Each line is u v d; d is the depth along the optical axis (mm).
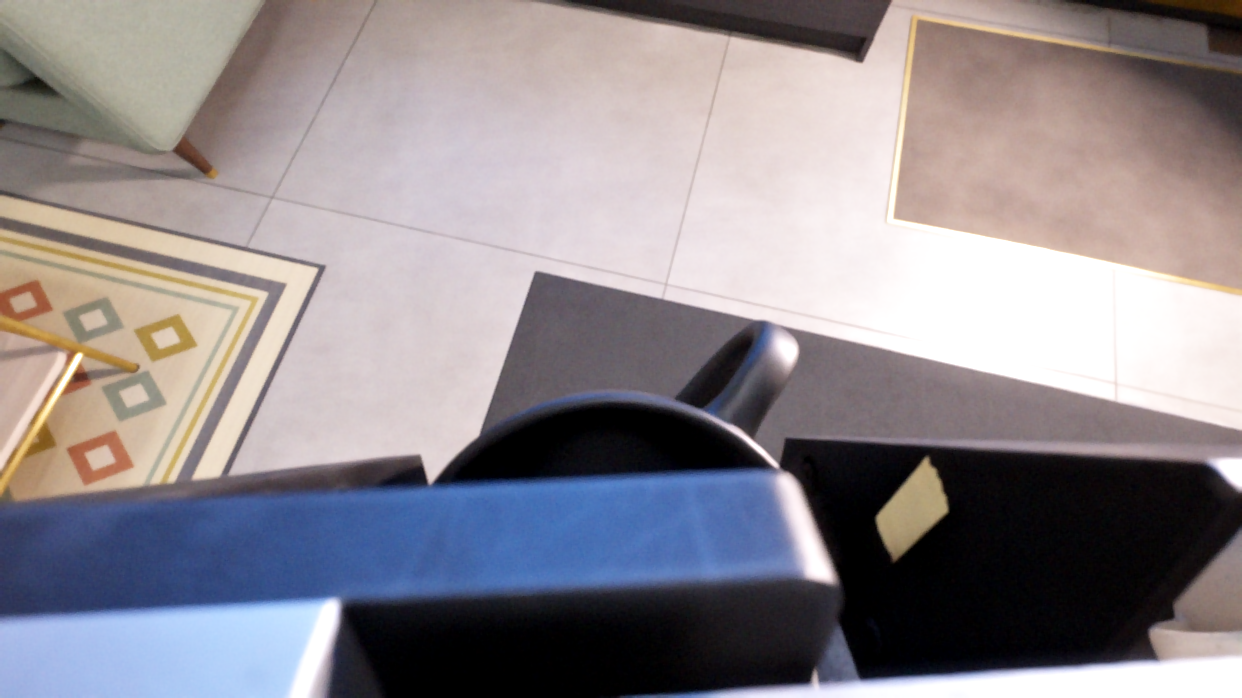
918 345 1183
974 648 68
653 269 1246
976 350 1178
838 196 1301
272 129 1379
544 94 1404
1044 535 57
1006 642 63
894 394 333
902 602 84
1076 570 53
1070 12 1470
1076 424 326
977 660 68
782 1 1321
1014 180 1304
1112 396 1144
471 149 1354
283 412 1152
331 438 1134
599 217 1290
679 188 1312
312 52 1455
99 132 1151
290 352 1194
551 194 1311
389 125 1379
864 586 97
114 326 1212
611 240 1271
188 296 1233
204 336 1202
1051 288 1221
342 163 1345
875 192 1303
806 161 1332
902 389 334
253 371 1176
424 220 1292
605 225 1283
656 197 1305
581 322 350
